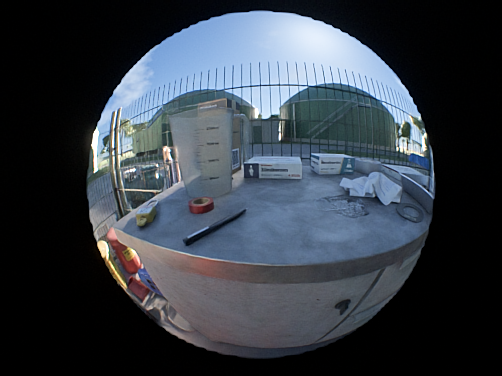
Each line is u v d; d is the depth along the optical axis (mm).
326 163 558
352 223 244
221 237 229
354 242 195
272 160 568
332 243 202
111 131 926
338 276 173
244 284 239
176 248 196
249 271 182
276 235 233
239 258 186
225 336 376
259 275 183
